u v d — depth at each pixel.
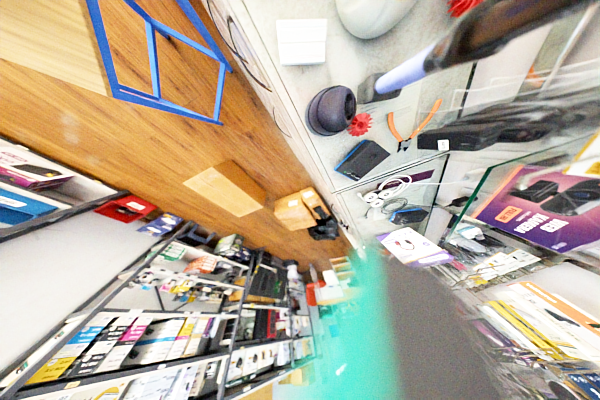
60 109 0.864
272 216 1.847
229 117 0.982
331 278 3.603
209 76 0.822
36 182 0.923
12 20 0.245
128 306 1.161
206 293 1.625
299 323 2.464
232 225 1.906
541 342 0.405
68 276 1.008
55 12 0.243
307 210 1.321
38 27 0.253
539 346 0.404
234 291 1.871
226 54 0.766
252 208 1.176
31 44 0.265
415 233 0.639
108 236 1.295
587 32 0.179
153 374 0.872
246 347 1.439
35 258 0.943
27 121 0.891
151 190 1.364
